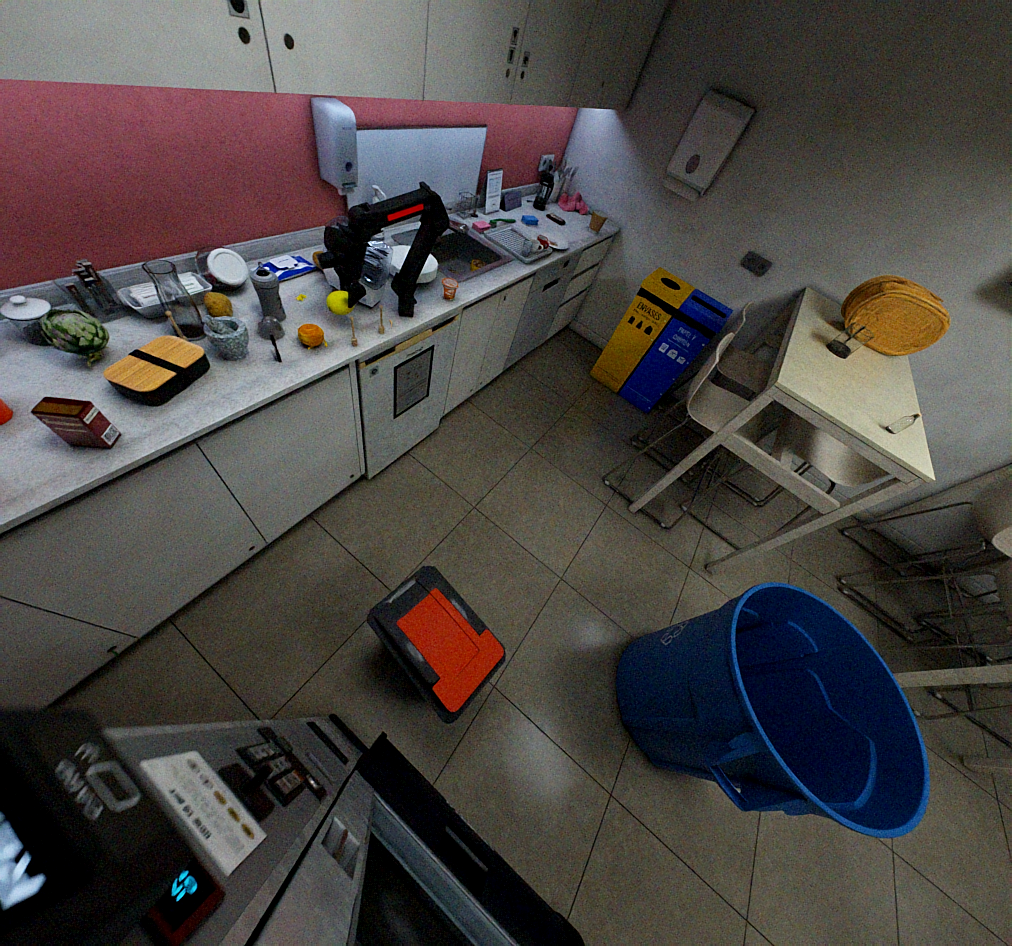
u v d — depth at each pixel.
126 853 0.120
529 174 2.383
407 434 1.913
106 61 0.643
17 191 0.845
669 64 2.023
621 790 1.427
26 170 0.837
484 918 0.765
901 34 1.576
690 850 1.376
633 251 2.659
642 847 1.344
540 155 2.351
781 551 2.397
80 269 0.940
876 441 1.319
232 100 1.040
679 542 2.215
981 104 1.561
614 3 1.570
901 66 1.619
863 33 1.627
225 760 0.366
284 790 0.401
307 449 1.336
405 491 1.927
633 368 2.714
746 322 2.506
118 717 1.186
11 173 0.824
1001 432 2.094
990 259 1.775
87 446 0.813
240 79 0.792
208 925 0.197
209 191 1.125
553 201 2.539
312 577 1.573
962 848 1.634
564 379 2.848
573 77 1.653
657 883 1.298
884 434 1.367
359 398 1.405
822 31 1.684
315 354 1.155
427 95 1.154
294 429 1.214
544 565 1.893
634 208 2.504
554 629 1.717
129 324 1.035
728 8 1.800
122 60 0.656
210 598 1.434
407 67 1.053
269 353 1.108
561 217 2.430
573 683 1.604
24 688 0.992
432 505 1.921
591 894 1.238
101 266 1.035
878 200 1.871
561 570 1.902
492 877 0.880
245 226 1.261
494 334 2.042
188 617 1.382
